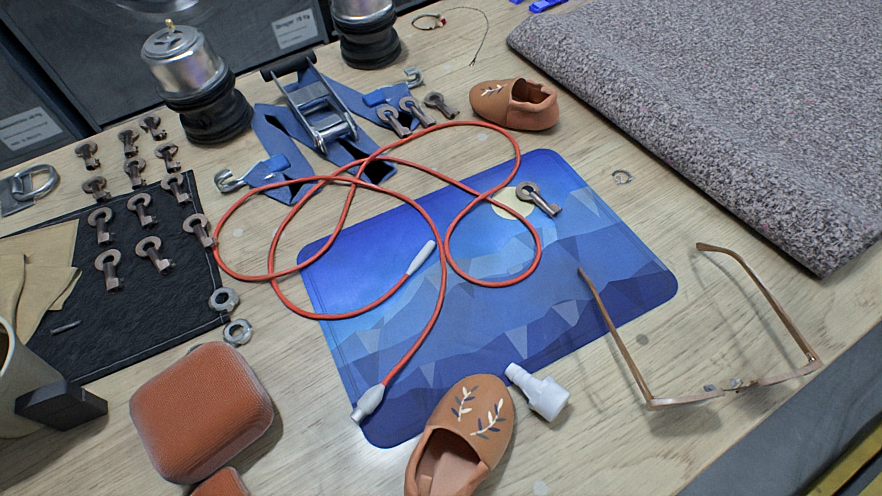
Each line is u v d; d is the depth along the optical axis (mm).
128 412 420
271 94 672
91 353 451
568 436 386
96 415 415
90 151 616
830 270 435
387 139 604
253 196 561
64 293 490
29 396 374
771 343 421
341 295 474
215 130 602
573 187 537
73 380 436
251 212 547
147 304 479
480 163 570
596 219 509
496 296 463
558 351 427
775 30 656
